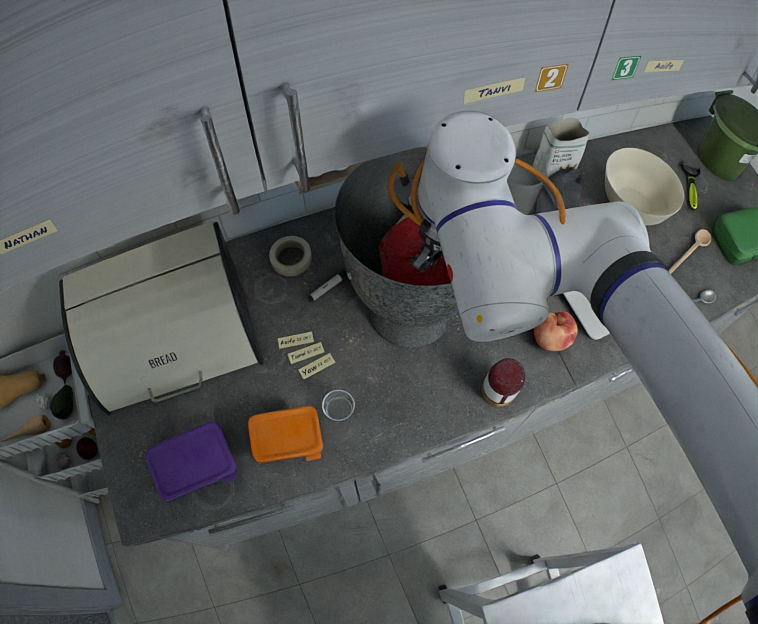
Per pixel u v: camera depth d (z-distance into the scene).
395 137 0.733
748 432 0.390
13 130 0.461
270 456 0.995
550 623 0.956
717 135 1.354
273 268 1.264
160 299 1.031
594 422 2.029
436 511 1.876
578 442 1.993
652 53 0.739
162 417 1.095
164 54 0.481
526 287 0.588
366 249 1.111
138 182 0.616
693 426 0.437
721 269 1.294
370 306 0.986
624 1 0.622
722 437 0.405
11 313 1.174
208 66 0.519
